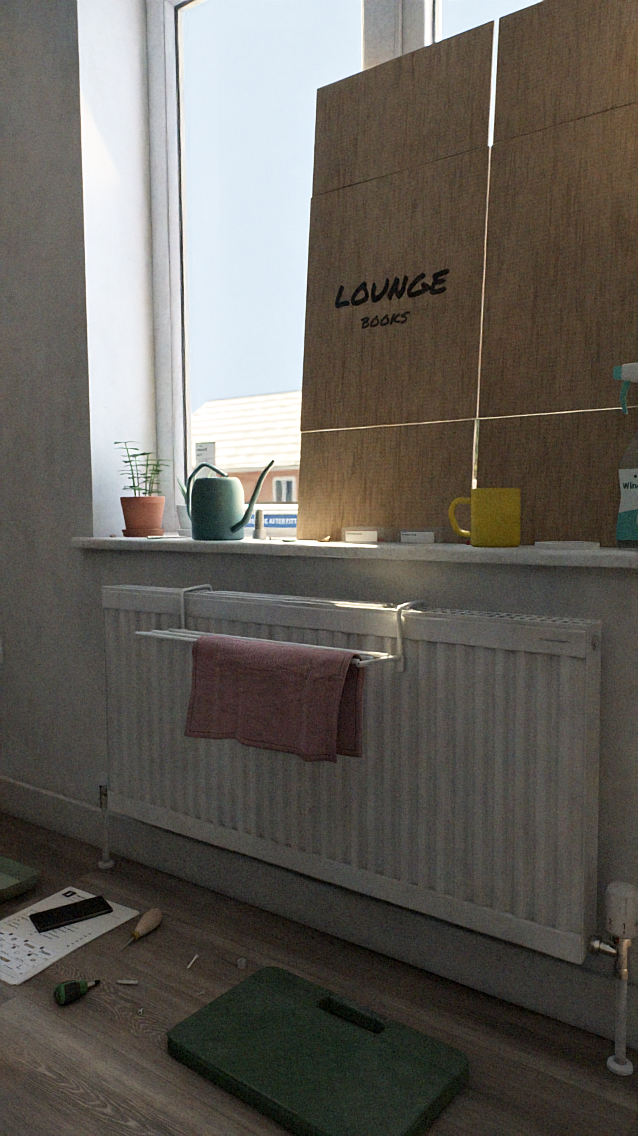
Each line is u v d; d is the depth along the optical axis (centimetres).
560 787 119.6
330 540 156.6
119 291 197.7
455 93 150.0
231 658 136.3
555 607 128.2
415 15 159.3
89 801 201.9
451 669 129.5
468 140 148.2
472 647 127.1
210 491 168.2
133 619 173.2
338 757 143.3
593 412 133.5
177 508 187.5
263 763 153.9
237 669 136.1
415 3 159.2
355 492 160.9
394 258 156.8
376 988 140.0
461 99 149.2
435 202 151.8
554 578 128.0
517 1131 108.1
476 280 146.5
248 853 157.5
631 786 123.1
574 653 116.9
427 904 134.3
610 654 123.6
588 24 135.7
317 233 168.0
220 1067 116.9
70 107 189.1
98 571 194.1
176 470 205.6
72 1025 130.8
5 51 202.1
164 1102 113.8
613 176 132.5
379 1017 127.9
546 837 121.6
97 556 194.0
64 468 199.2
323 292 166.7
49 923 160.7
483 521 132.8
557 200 138.0
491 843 127.4
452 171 149.9
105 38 191.7
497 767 125.3
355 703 126.9
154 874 184.1
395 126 157.5
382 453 157.4
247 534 191.8
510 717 124.1
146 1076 119.0
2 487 215.3
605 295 132.8
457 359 148.3
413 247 154.4
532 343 139.9
